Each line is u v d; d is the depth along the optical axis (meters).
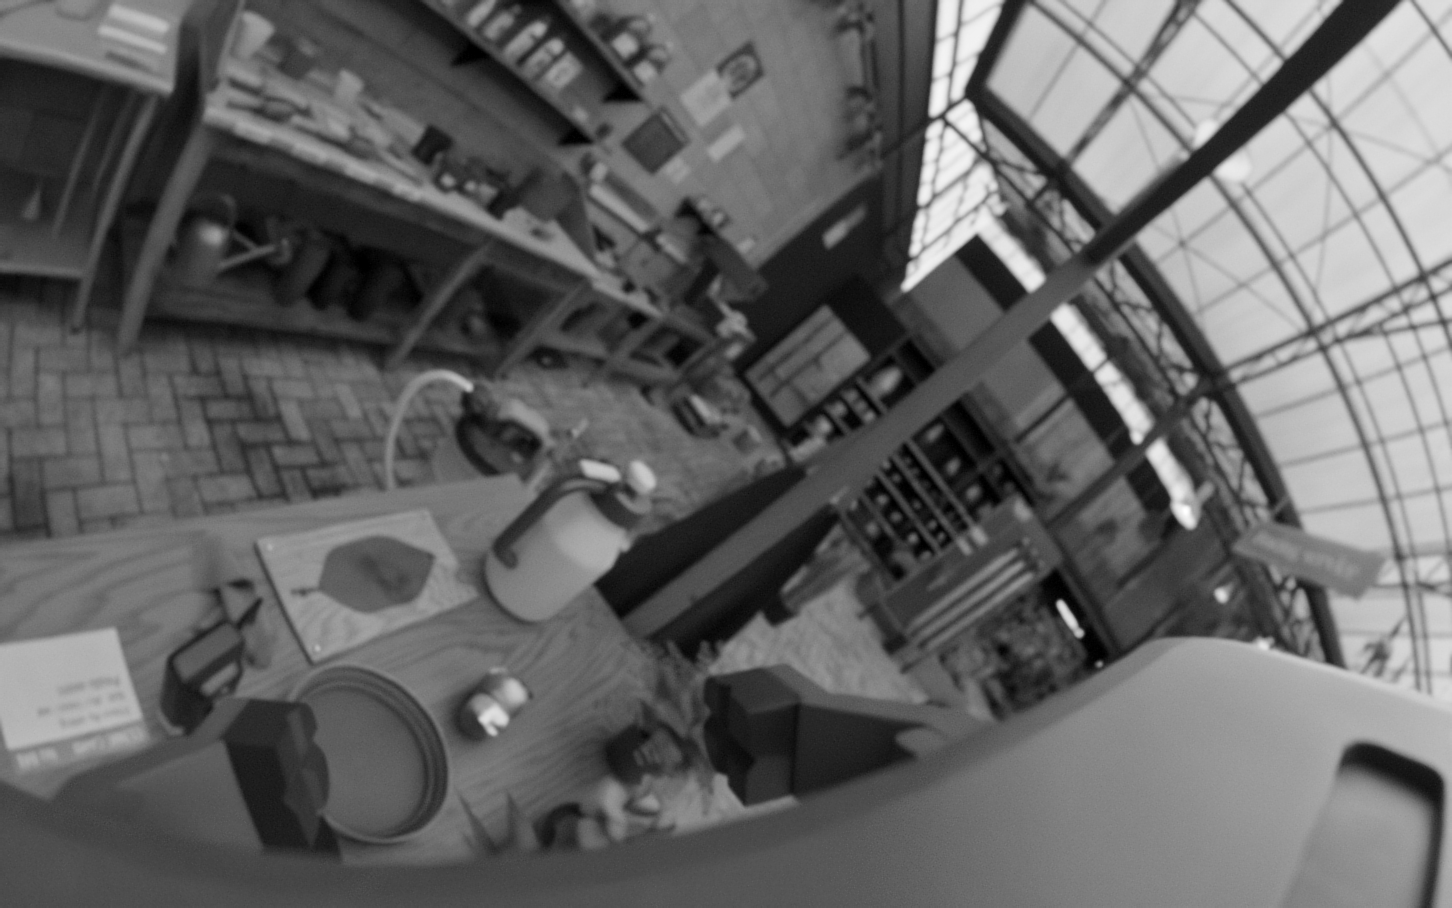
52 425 0.716
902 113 4.532
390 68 1.582
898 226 7.738
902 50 3.525
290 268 1.548
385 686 0.478
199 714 0.247
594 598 0.926
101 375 0.930
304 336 1.890
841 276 8.638
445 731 0.519
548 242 2.397
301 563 0.490
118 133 0.831
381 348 2.322
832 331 9.242
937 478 8.337
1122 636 11.343
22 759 0.114
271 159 1.049
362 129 1.459
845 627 5.344
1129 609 11.279
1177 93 3.154
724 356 5.728
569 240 2.815
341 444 1.771
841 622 5.352
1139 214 0.504
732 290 4.679
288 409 1.620
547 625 0.784
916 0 3.278
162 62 0.649
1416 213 1.441
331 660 0.459
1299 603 5.647
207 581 0.377
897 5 3.244
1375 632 3.263
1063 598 14.438
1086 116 4.299
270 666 0.393
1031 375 12.431
